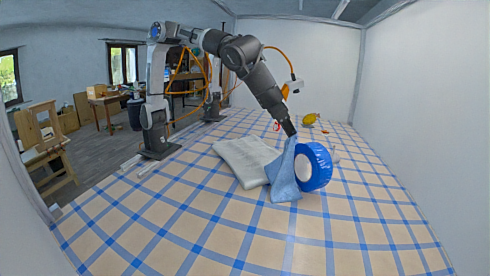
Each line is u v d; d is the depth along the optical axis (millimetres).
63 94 2337
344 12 2175
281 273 227
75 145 2027
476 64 129
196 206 371
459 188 184
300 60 1102
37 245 74
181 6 2579
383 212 336
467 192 155
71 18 1688
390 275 176
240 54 275
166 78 2521
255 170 517
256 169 521
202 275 217
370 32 776
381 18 594
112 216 293
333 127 1025
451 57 214
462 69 181
